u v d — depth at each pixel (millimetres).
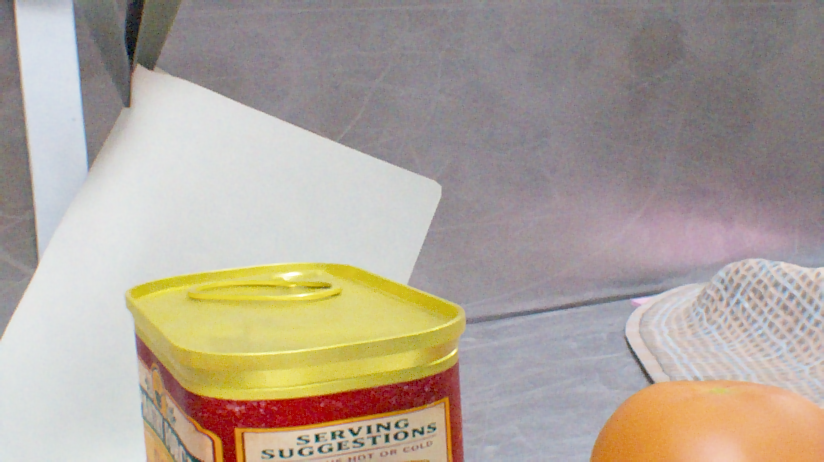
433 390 219
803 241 722
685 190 683
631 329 567
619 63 657
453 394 225
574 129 649
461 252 627
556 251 651
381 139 602
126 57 324
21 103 529
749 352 506
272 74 576
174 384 228
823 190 725
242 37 568
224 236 330
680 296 626
